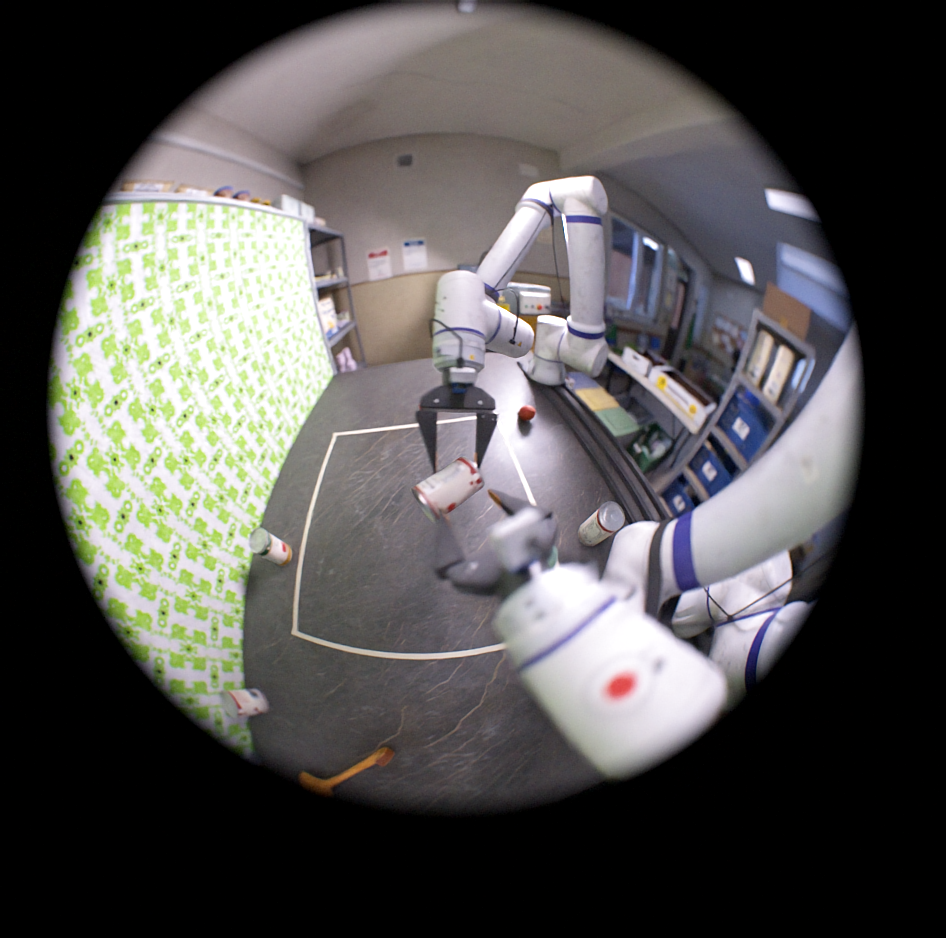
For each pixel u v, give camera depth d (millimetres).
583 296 524
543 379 883
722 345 1612
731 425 382
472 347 334
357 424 765
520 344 439
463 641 216
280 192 525
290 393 696
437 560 185
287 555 311
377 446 669
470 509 482
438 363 346
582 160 591
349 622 226
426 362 1182
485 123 486
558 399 839
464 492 329
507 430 707
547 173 947
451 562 179
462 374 280
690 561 55
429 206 1210
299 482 528
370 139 558
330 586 290
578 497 470
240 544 254
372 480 558
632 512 370
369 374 1111
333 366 1120
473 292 337
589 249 398
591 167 641
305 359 825
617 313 2044
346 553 370
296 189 674
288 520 411
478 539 415
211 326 243
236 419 374
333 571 324
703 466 592
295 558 324
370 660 156
